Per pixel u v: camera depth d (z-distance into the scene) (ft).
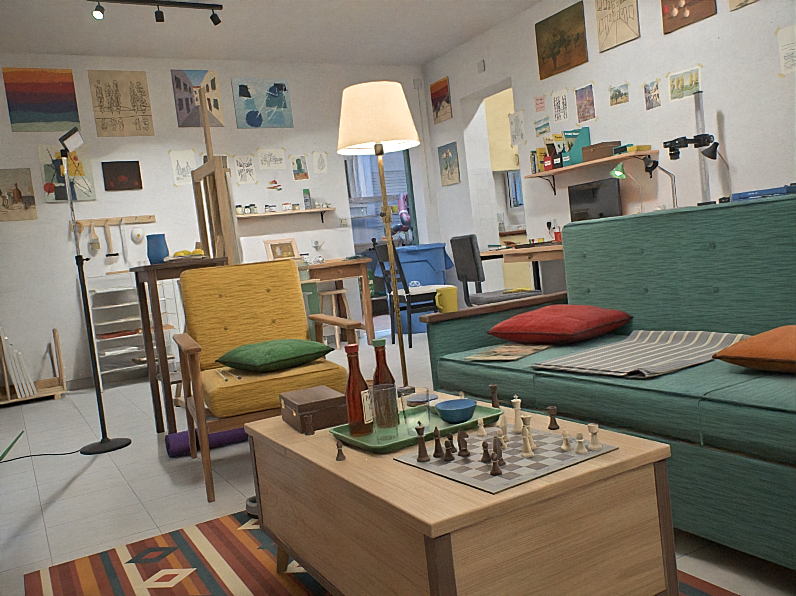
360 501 4.558
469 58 22.566
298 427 6.003
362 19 19.286
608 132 18.010
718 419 5.542
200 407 8.800
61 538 8.222
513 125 21.135
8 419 16.241
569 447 4.649
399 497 4.168
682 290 8.447
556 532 4.177
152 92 20.624
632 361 7.124
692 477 5.852
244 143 21.921
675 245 8.449
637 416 6.255
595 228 9.526
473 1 18.876
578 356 7.708
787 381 5.777
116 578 6.914
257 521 7.968
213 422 8.887
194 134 21.195
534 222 20.888
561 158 18.489
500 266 24.095
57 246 19.452
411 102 24.761
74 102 19.593
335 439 5.634
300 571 6.576
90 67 19.841
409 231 33.891
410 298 19.996
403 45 22.200
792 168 14.095
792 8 13.719
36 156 19.208
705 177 15.158
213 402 8.820
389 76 24.341
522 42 20.340
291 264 11.292
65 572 7.210
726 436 5.501
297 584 6.324
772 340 6.068
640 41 16.819
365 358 19.165
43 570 7.331
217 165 13.888
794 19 13.712
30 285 19.146
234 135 21.771
